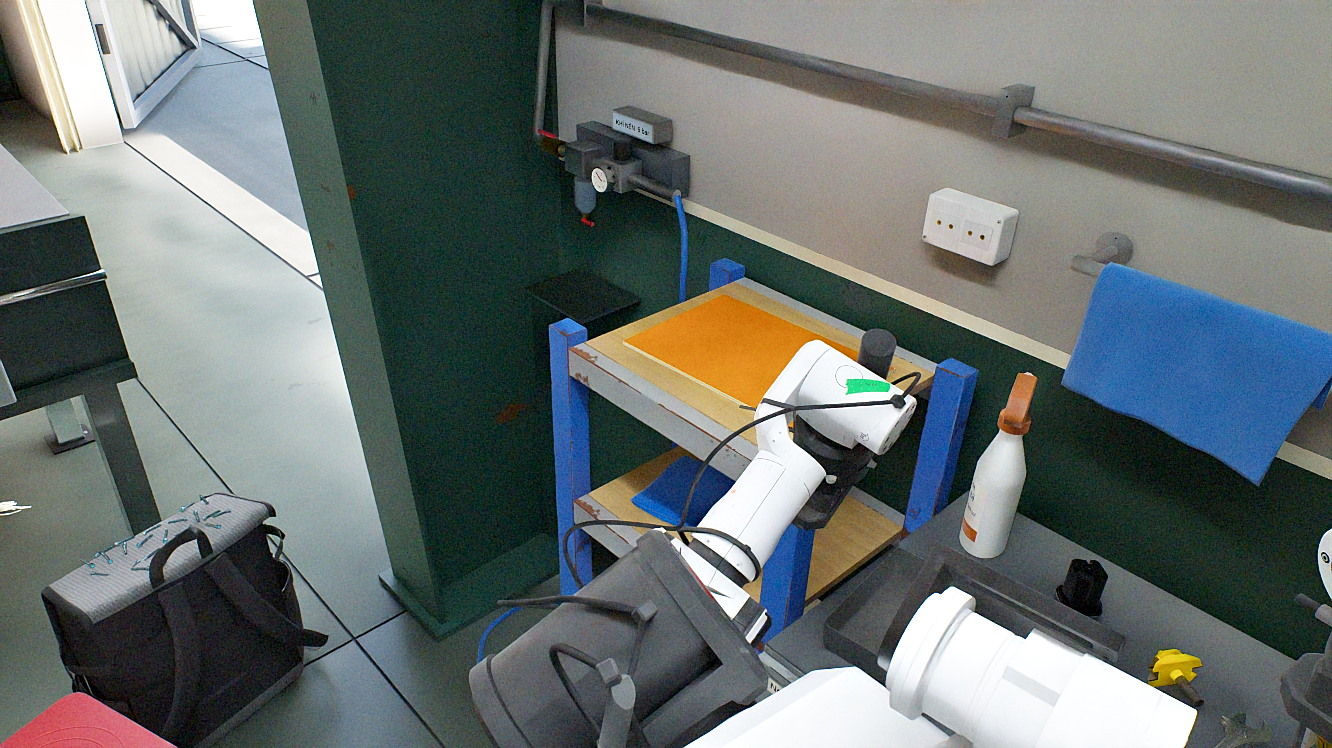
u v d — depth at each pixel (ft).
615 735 1.432
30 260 6.453
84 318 6.840
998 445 4.124
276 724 6.977
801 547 3.991
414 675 7.396
